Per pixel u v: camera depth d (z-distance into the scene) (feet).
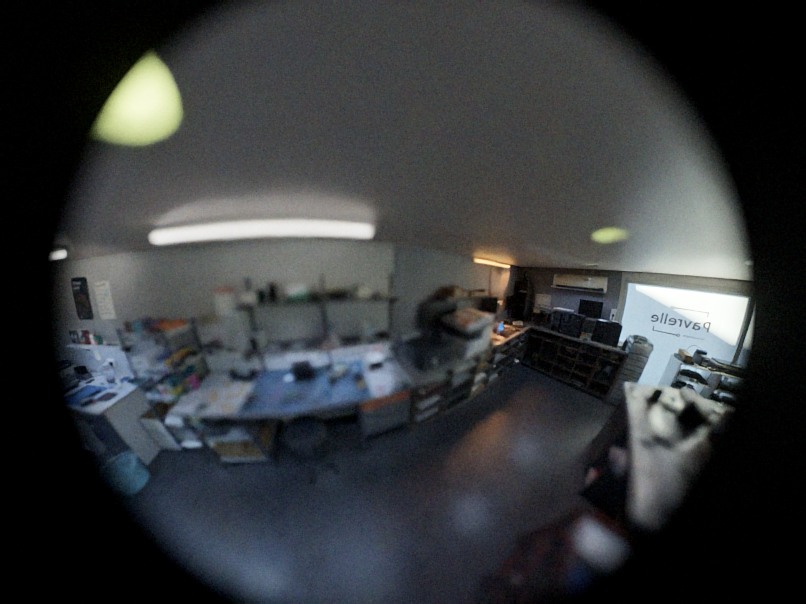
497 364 7.034
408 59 0.270
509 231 2.693
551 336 7.072
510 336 6.415
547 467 2.128
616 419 1.517
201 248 2.320
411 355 4.662
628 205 0.642
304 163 0.968
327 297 3.779
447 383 4.997
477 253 6.025
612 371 3.617
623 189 0.528
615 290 4.118
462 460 3.192
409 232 3.566
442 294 6.289
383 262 4.957
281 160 0.850
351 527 1.370
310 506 1.636
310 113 0.509
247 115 0.364
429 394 4.584
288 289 3.252
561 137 0.464
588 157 0.487
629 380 2.560
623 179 0.448
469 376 5.451
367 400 3.171
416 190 1.614
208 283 2.566
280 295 3.678
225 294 2.830
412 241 4.580
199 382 2.194
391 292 5.139
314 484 2.231
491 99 0.411
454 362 4.625
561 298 7.118
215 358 2.774
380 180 1.403
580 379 5.055
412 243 4.885
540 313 7.568
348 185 1.459
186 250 2.069
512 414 4.646
